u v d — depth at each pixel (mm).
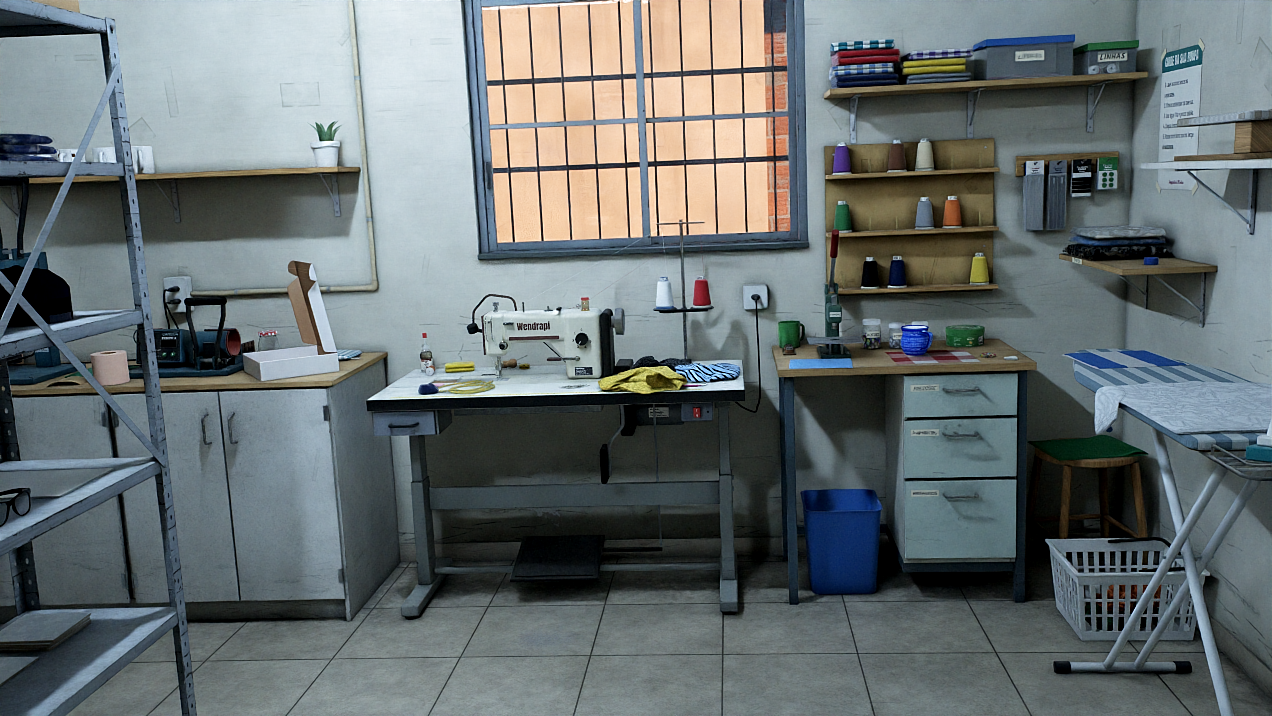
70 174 2211
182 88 4055
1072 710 2934
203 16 4006
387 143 4035
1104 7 3786
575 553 3902
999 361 3524
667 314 4067
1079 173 3837
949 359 3592
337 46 3990
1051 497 4080
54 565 3755
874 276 3912
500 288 4095
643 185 4041
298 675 3340
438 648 3484
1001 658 3251
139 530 3713
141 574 3739
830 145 3925
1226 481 3193
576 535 4021
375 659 3426
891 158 3848
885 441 4089
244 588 3721
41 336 2116
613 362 3790
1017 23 3813
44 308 2273
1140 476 3668
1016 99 3855
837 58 3688
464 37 3972
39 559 3755
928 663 3236
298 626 3712
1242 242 3050
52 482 2356
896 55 3663
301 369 3688
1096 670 3130
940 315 3997
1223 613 3244
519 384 3705
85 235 4173
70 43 4057
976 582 3838
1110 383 2727
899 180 3916
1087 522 4086
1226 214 3142
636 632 3537
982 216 3917
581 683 3200
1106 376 2815
